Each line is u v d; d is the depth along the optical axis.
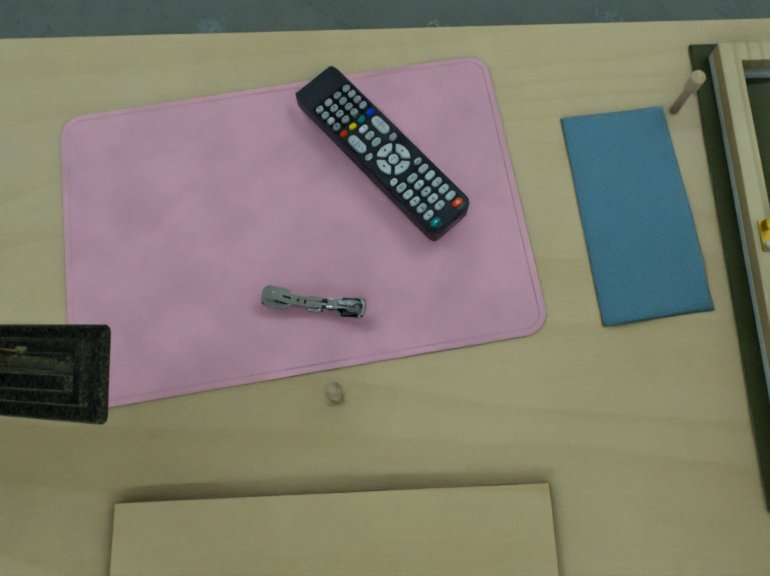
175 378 0.569
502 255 0.597
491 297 0.586
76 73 0.652
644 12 1.723
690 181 0.617
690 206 0.610
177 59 0.656
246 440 0.557
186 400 0.566
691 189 0.615
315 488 0.546
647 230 0.601
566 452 0.552
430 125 0.632
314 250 0.599
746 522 0.536
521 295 0.587
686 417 0.559
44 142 0.632
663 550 0.531
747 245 0.585
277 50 0.658
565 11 1.725
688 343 0.576
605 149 0.622
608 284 0.588
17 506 0.544
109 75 0.652
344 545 0.523
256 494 0.545
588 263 0.596
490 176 0.618
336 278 0.592
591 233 0.602
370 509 0.530
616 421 0.558
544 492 0.532
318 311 0.577
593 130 0.628
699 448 0.552
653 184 0.612
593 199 0.610
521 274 0.592
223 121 0.635
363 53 0.656
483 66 0.649
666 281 0.587
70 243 0.603
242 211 0.610
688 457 0.550
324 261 0.596
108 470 0.551
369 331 0.579
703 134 0.630
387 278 0.592
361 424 0.559
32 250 0.603
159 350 0.576
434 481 0.547
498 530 0.525
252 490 0.546
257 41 0.661
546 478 0.547
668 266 0.591
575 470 0.548
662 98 0.640
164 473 0.550
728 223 0.601
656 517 0.538
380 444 0.555
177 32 1.716
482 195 0.613
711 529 0.535
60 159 0.628
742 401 0.562
